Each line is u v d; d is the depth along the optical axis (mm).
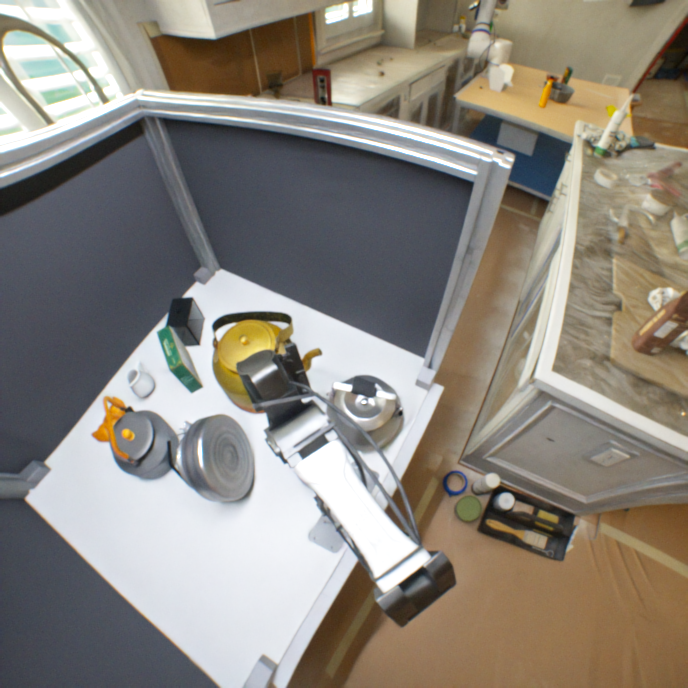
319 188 619
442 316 672
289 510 698
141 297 862
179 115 560
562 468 1084
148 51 1071
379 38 2328
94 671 424
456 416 1634
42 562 537
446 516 1381
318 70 1281
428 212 548
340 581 619
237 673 516
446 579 338
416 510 1399
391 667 1046
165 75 1170
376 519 361
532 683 1017
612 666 1046
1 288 526
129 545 630
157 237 831
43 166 485
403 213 575
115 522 655
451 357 1810
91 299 712
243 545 651
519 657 1053
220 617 565
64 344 680
